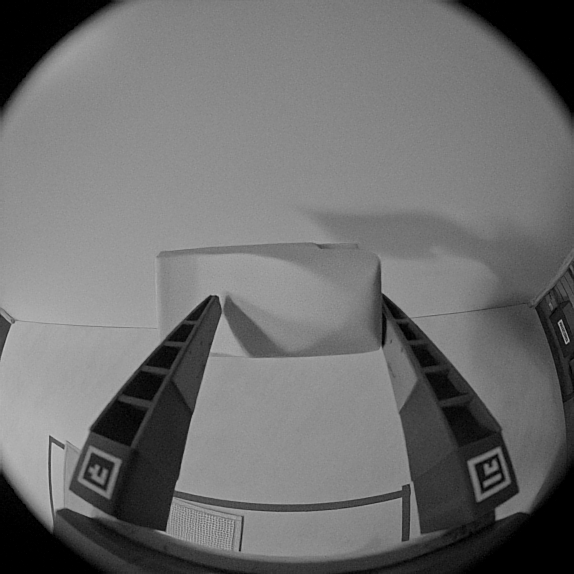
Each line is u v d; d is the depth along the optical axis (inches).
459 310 18.38
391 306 4.27
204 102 6.49
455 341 17.13
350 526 9.92
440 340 17.38
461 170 8.24
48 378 16.11
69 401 14.99
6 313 19.11
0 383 14.25
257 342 4.41
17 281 13.48
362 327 3.65
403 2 2.68
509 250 12.06
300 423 14.81
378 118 7.03
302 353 3.94
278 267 4.01
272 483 12.35
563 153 4.92
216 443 14.07
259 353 4.39
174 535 9.19
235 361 17.73
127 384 2.55
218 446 13.95
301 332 3.84
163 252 5.84
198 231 11.46
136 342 18.88
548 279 14.67
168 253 5.77
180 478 12.32
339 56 5.17
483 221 10.44
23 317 19.73
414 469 2.23
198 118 6.98
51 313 18.28
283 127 7.55
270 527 10.29
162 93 5.86
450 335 17.52
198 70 5.40
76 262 12.48
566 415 26.97
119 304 16.65
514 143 6.17
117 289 15.06
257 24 4.15
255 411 15.45
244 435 14.44
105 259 12.54
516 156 6.68
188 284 5.53
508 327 17.01
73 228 10.21
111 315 18.09
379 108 6.68
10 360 16.72
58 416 13.83
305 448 13.75
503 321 17.48
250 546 9.26
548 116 3.84
